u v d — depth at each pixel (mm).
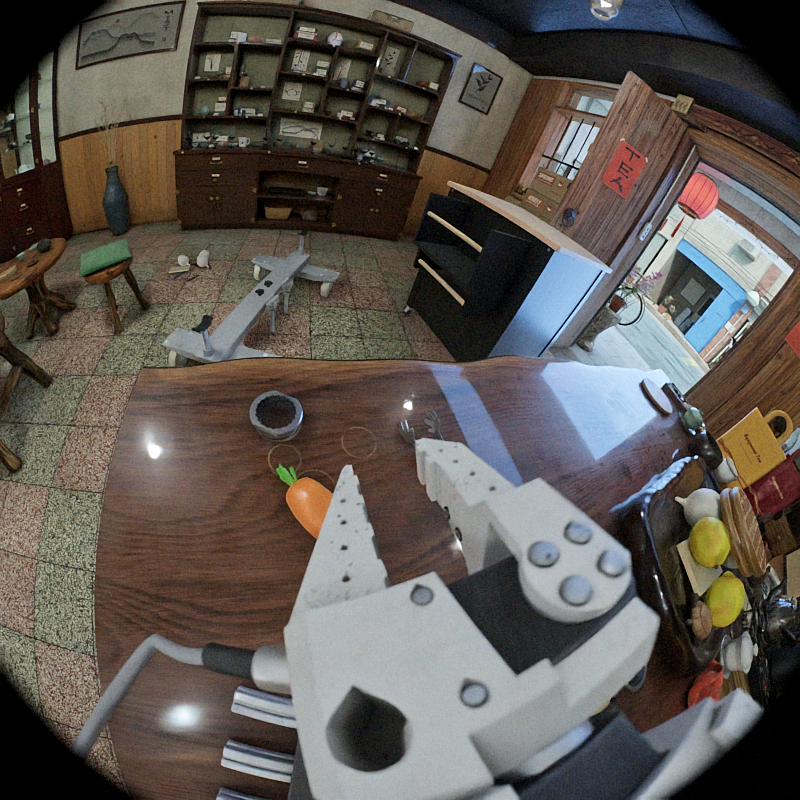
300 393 351
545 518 53
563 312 1411
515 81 1810
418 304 1767
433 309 1654
